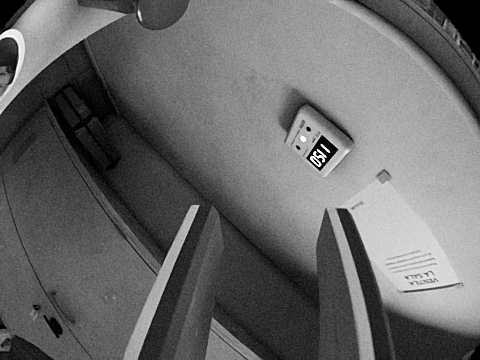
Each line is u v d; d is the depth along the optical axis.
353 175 0.348
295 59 0.268
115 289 0.655
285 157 0.467
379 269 0.460
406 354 0.625
